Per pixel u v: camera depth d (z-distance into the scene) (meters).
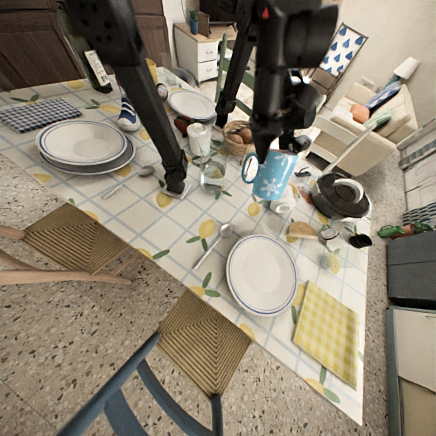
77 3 0.170
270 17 0.203
